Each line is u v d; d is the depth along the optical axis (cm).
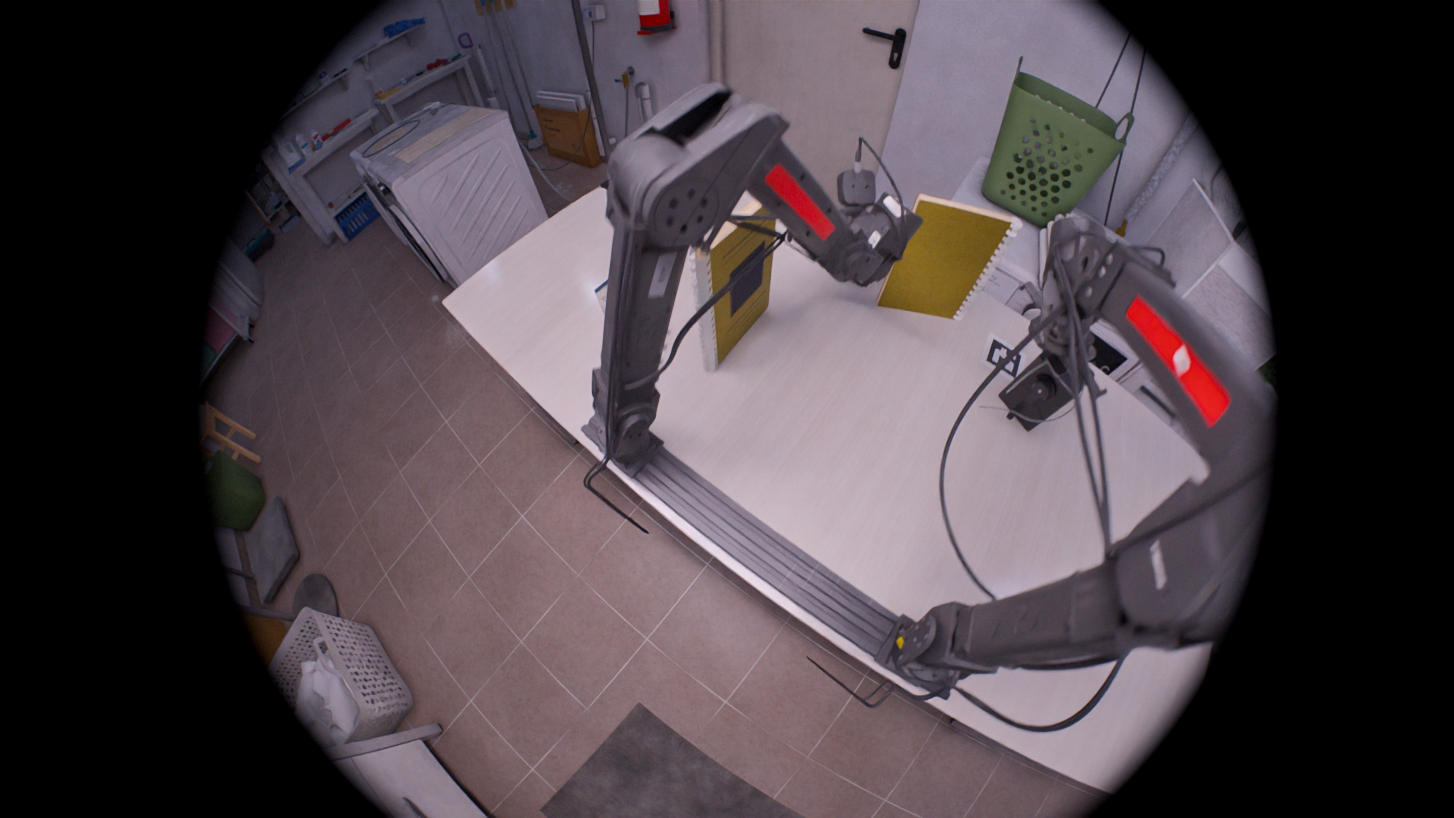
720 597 118.5
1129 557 13.1
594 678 104.6
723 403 60.8
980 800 79.0
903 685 40.9
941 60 94.1
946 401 60.9
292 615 89.6
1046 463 55.0
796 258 77.1
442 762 83.2
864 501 53.1
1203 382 12.0
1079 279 24.7
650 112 184.4
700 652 109.9
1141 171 74.5
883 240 42.7
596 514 131.4
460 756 85.7
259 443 140.0
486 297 73.5
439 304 184.3
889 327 68.4
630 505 133.2
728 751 94.3
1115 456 55.0
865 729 96.4
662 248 30.2
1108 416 59.1
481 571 119.5
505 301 72.7
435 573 117.6
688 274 74.8
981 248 54.1
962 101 101.1
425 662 101.0
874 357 65.1
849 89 130.9
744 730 97.7
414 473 136.7
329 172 200.6
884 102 126.9
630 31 149.1
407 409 151.7
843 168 163.5
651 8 120.0
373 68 176.9
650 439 52.9
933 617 33.4
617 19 145.6
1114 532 48.3
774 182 27.6
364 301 191.1
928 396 61.3
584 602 116.5
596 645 109.9
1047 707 36.8
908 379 62.9
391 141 131.3
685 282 73.7
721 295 40.2
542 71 204.5
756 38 132.6
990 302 72.4
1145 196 76.5
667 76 163.5
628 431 42.7
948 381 62.8
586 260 77.7
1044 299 31.0
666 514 52.5
